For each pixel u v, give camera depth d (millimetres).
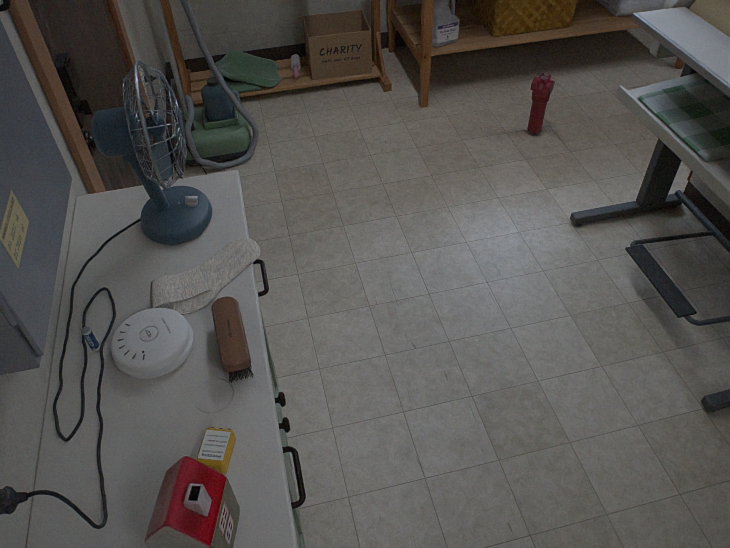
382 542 1662
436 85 3351
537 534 1663
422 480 1782
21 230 723
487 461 1817
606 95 3231
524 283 2311
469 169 2814
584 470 1787
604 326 2156
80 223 1246
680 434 1856
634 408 1924
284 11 3385
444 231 2526
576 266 2364
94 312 1076
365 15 3508
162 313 1026
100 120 1045
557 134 2990
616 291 2269
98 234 1221
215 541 709
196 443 893
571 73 3403
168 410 933
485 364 2060
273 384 1782
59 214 870
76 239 1212
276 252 2469
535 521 1688
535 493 1744
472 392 1985
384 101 3250
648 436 1855
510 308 2227
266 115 3190
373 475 1798
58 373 987
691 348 2078
